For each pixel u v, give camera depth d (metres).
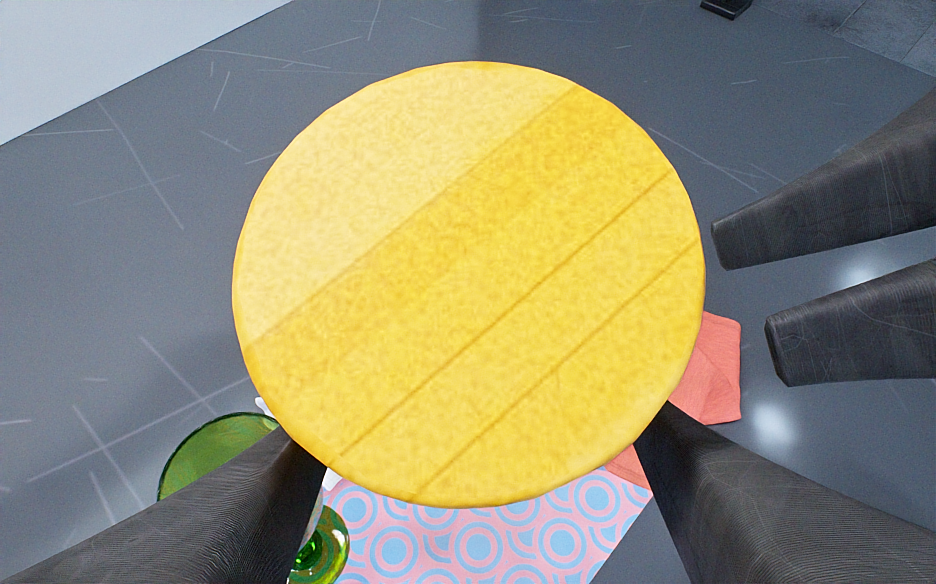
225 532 0.076
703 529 0.082
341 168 0.089
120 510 0.505
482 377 0.078
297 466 0.100
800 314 0.098
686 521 0.089
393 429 0.077
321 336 0.081
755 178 0.736
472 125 0.090
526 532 0.494
